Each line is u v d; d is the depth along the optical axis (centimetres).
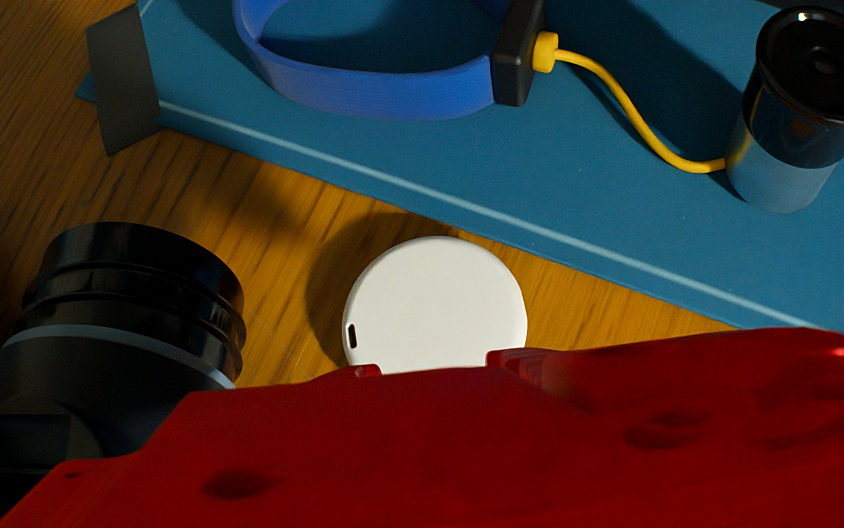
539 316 16.6
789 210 16.2
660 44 18.8
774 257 16.2
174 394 12.1
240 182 19.0
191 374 12.6
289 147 18.9
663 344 5.3
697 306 16.0
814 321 15.5
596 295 16.6
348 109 18.8
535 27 17.2
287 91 19.1
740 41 18.6
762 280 16.0
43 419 11.2
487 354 12.2
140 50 21.1
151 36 21.3
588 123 18.1
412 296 16.3
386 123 18.9
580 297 16.7
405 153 18.4
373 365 12.0
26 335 12.3
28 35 22.5
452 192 17.9
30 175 20.1
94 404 11.3
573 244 16.9
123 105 20.3
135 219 19.0
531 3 17.3
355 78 17.4
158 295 13.3
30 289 13.6
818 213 16.5
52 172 20.0
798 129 13.3
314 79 17.9
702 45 18.6
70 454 10.6
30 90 21.5
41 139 20.6
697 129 17.7
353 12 20.5
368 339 16.0
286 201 18.6
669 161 17.2
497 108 18.6
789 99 12.8
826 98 12.8
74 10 22.6
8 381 11.5
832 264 15.9
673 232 16.8
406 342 15.9
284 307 17.5
